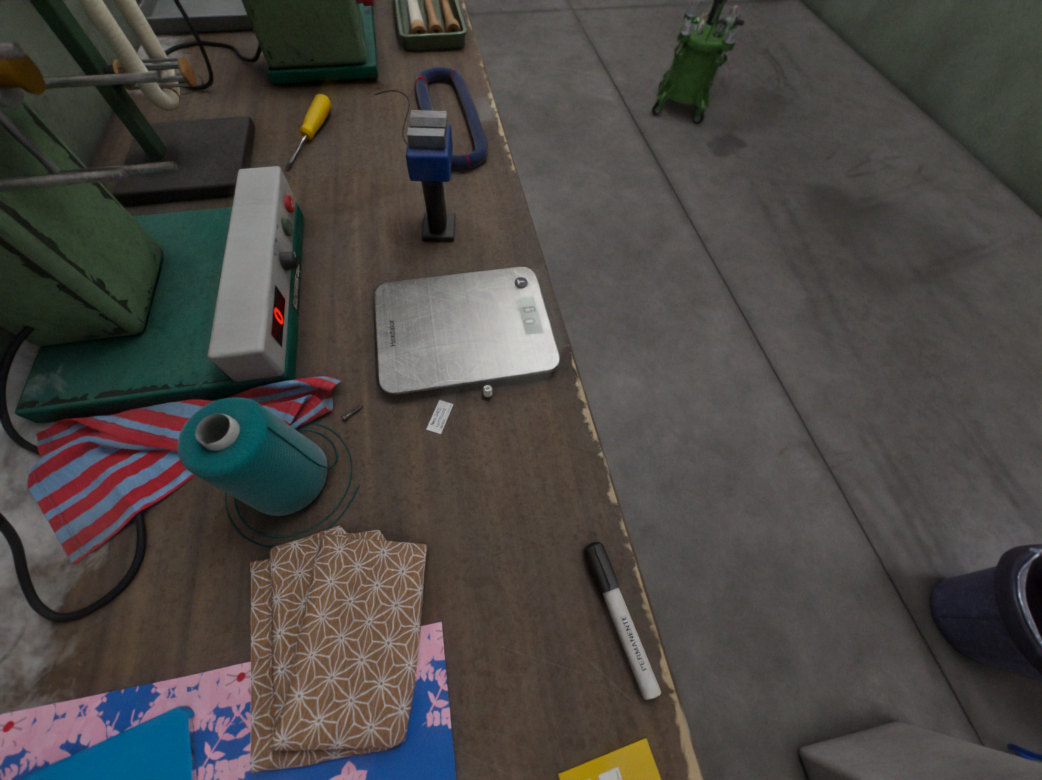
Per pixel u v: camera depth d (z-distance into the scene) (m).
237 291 0.452
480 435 0.474
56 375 0.459
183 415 0.458
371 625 0.366
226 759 0.336
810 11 3.008
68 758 0.326
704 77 2.132
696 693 1.091
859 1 2.686
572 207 1.952
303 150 0.702
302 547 0.403
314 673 0.349
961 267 1.851
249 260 0.473
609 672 0.373
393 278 0.578
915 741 0.955
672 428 1.442
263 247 0.483
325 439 0.466
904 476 1.388
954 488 1.374
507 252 0.608
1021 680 1.129
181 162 0.644
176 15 0.894
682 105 2.384
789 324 1.671
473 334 0.517
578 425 0.484
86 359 0.469
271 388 0.467
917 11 2.393
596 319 1.651
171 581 0.395
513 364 0.498
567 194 1.993
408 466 0.454
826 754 0.978
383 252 0.600
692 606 1.186
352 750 0.333
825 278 1.794
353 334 0.532
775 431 1.449
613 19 2.850
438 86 0.806
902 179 2.131
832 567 1.247
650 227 1.906
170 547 0.409
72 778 0.320
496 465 0.458
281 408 0.465
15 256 0.366
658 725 0.356
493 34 2.698
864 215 1.993
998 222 2.001
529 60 2.561
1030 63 1.989
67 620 0.373
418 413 0.484
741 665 1.124
